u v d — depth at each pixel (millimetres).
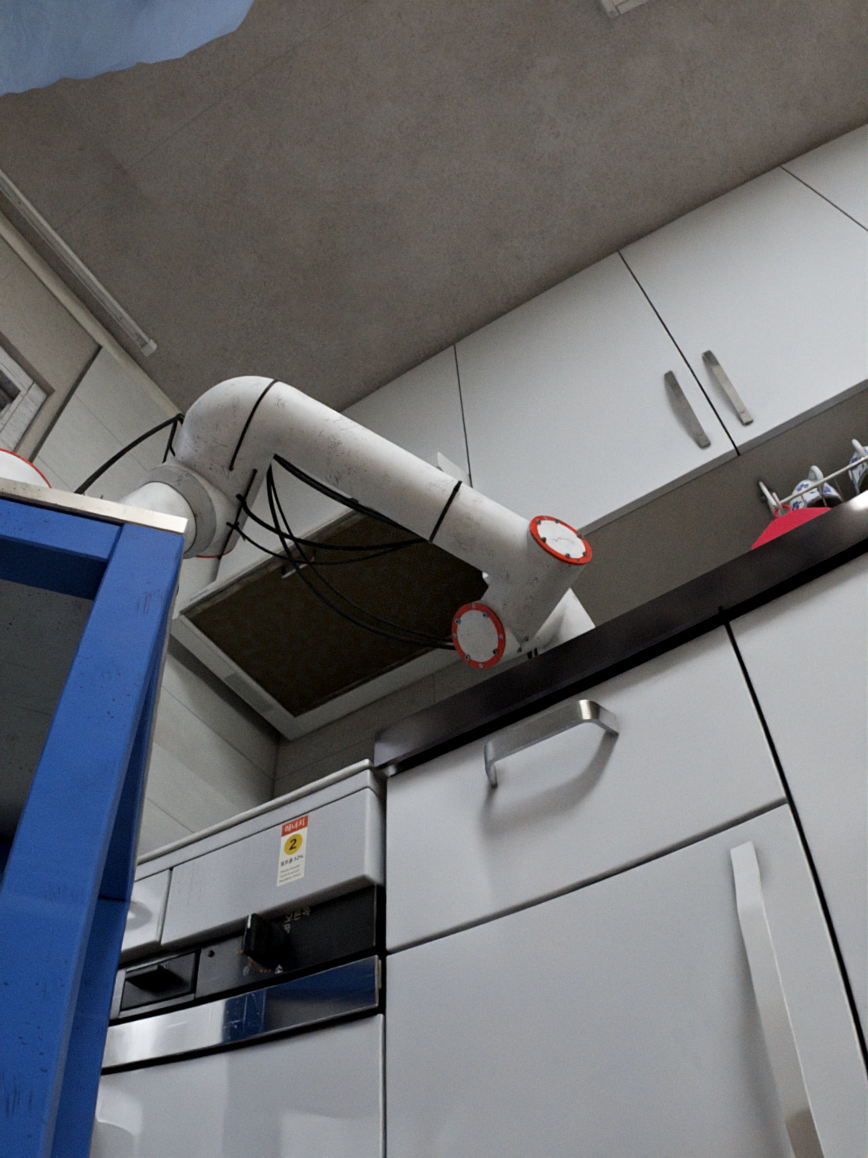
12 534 461
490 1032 533
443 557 1645
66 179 1811
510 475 1574
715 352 1469
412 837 688
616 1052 477
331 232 1929
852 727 531
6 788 643
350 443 1024
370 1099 542
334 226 1921
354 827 714
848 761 517
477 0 1607
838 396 1228
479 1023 542
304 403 1031
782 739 558
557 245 1958
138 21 313
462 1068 524
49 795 351
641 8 1609
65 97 1690
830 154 1716
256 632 1746
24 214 1833
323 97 1736
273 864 737
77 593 483
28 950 297
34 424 1706
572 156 1827
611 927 539
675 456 1349
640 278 1797
